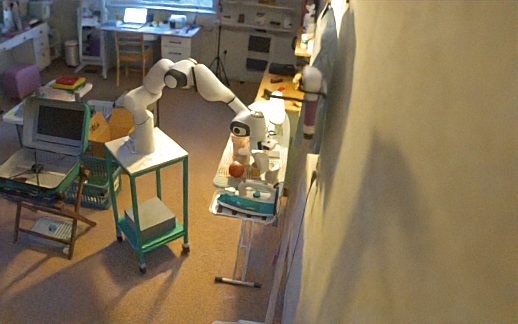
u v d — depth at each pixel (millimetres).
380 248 653
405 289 496
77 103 2562
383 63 832
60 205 2262
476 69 382
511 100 305
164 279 2499
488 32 356
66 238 2650
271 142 1947
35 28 4685
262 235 2952
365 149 907
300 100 1167
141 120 2127
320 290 1196
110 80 5160
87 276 2427
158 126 4107
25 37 4489
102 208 2988
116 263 2560
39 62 4974
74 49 5348
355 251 835
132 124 3586
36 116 2619
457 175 403
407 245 525
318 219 1561
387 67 792
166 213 2577
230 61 5405
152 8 5106
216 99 1901
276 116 2446
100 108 4443
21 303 2147
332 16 1487
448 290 371
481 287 307
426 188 491
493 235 306
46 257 2503
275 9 4936
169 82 1837
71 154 2537
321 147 1876
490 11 352
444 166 443
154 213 2564
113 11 5216
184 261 2654
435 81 506
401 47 697
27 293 2220
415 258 485
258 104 2820
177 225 2636
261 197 1833
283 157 2253
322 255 1292
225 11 5039
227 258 2721
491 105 342
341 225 1053
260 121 1871
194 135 4108
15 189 2287
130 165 2129
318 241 1449
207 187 3387
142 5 5216
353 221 911
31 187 2236
